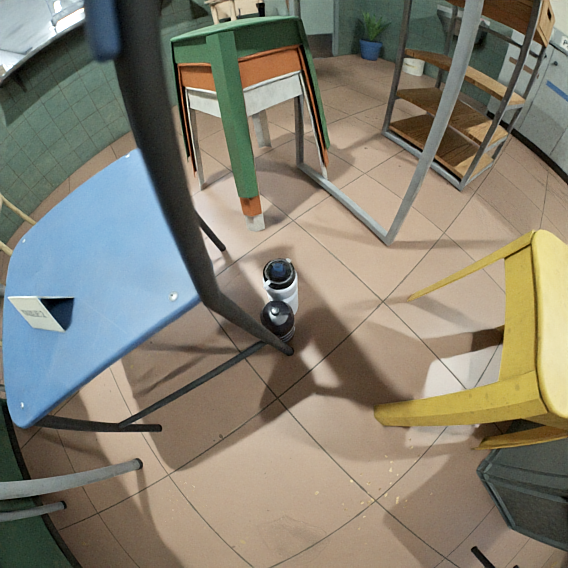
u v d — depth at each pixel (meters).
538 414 0.147
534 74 0.356
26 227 1.076
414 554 0.323
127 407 0.583
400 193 0.843
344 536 0.393
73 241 0.273
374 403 0.552
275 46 0.389
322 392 0.578
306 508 0.444
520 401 0.169
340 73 1.523
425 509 0.393
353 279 0.704
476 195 0.830
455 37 1.041
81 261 0.253
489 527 0.296
